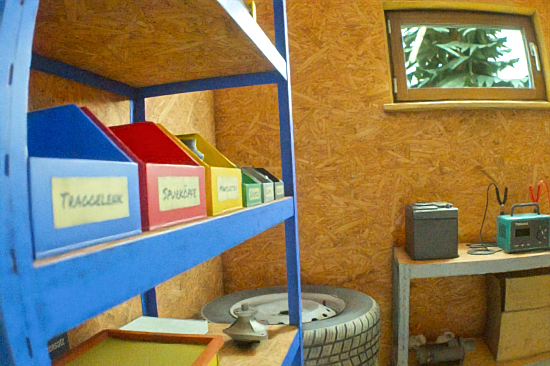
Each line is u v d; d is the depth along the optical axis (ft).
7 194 0.678
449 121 5.808
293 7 6.152
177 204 1.546
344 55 6.046
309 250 6.230
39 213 0.828
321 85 6.121
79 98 3.198
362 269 6.101
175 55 3.146
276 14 3.817
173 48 2.970
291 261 3.866
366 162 6.044
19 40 0.687
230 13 2.127
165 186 1.459
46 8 1.910
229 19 2.494
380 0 5.914
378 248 6.051
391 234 6.012
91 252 0.956
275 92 6.245
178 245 1.442
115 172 1.154
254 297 5.678
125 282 1.095
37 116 1.337
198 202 1.736
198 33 2.702
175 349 2.172
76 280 0.888
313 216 6.205
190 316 5.189
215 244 1.801
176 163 1.832
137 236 1.219
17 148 0.707
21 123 0.717
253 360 3.083
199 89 3.960
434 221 4.844
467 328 5.836
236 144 6.374
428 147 5.877
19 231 0.706
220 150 6.421
